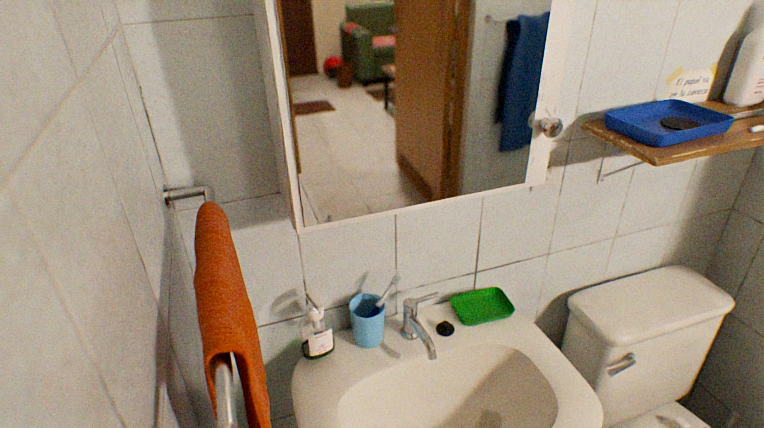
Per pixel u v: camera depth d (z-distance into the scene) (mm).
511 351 1007
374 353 995
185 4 669
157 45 682
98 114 450
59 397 257
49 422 241
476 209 1027
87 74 440
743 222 1309
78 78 409
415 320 986
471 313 1086
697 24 981
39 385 238
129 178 524
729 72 1076
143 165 619
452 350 1005
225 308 506
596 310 1177
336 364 973
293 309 995
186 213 818
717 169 1228
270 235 892
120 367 367
